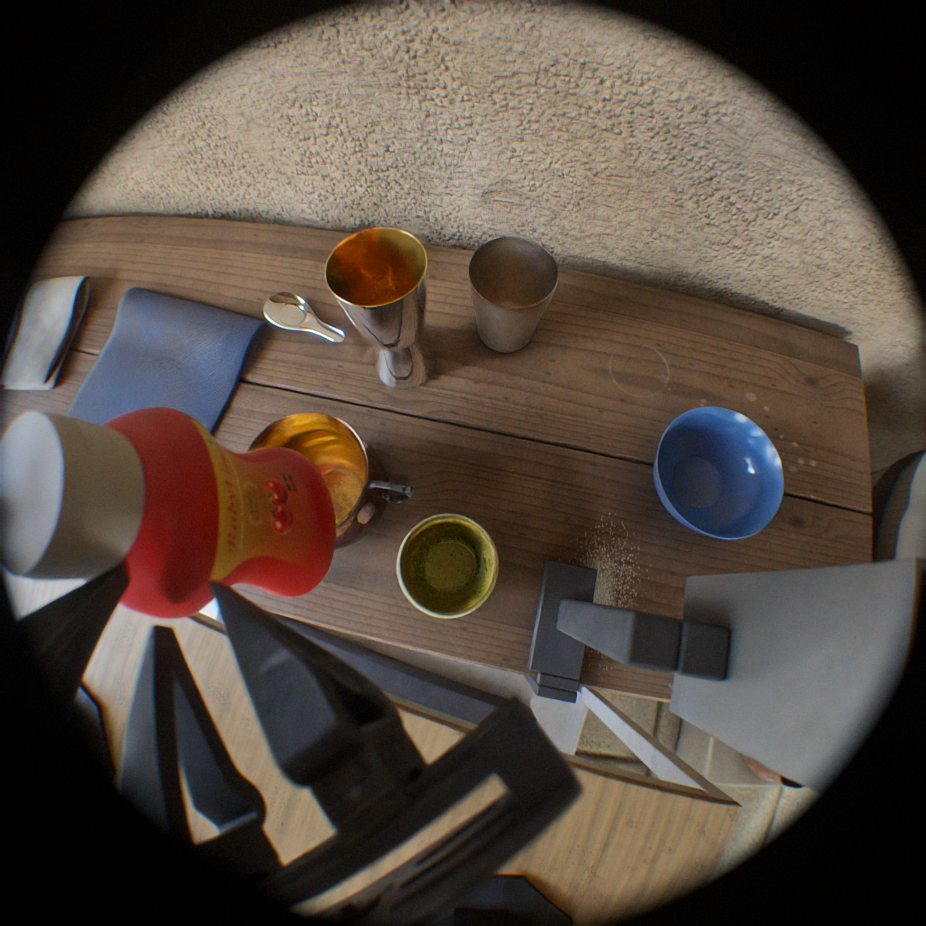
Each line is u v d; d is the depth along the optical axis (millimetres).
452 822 390
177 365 437
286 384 434
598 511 399
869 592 124
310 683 102
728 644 197
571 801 85
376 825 90
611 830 386
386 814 91
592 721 1073
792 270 411
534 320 387
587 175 384
